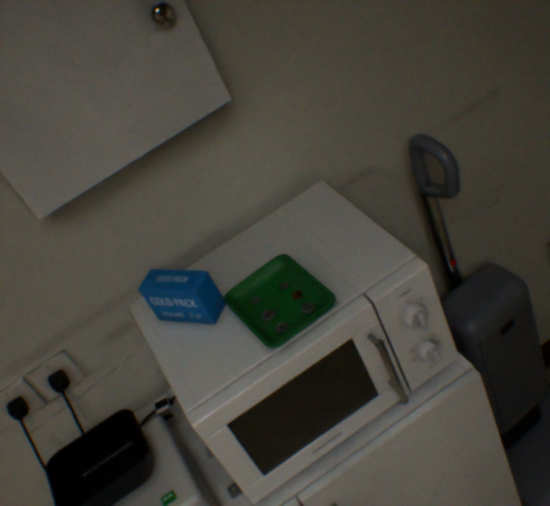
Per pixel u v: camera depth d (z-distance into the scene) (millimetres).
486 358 1666
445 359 1344
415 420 1322
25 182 1090
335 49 1390
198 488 1237
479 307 1627
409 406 1343
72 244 1342
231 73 1320
